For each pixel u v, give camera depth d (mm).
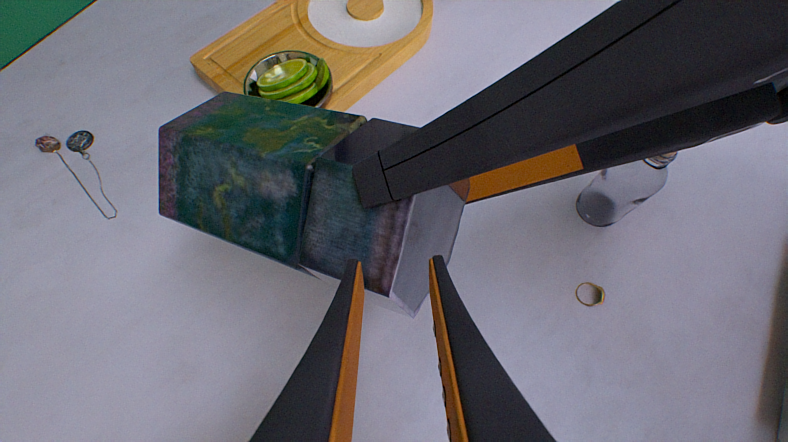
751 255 324
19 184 341
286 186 148
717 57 72
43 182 342
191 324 294
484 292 307
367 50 385
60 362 281
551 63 93
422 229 149
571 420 271
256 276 310
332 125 164
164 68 399
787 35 65
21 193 337
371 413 271
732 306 306
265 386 277
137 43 413
